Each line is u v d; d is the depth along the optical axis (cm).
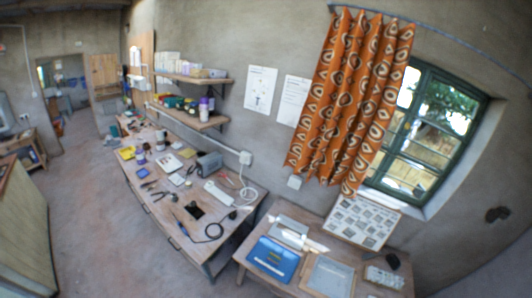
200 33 101.9
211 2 86.1
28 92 91.0
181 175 118.1
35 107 109.7
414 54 48.4
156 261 110.0
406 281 53.7
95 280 67.2
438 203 57.2
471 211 41.2
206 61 108.6
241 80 98.5
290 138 95.0
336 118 64.9
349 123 61.4
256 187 122.9
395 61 47.1
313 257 73.1
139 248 114.6
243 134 114.5
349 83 59.7
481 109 36.3
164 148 143.6
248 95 99.4
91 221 113.4
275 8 68.9
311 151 81.2
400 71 43.4
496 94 25.1
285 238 83.4
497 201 29.3
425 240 62.4
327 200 95.8
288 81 82.1
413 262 70.1
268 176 116.2
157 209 84.7
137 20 152.1
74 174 155.5
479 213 37.6
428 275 63.3
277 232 86.4
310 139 75.7
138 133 161.8
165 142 153.1
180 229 77.6
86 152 207.6
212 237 78.4
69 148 198.2
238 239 138.0
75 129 261.7
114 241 108.7
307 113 78.1
